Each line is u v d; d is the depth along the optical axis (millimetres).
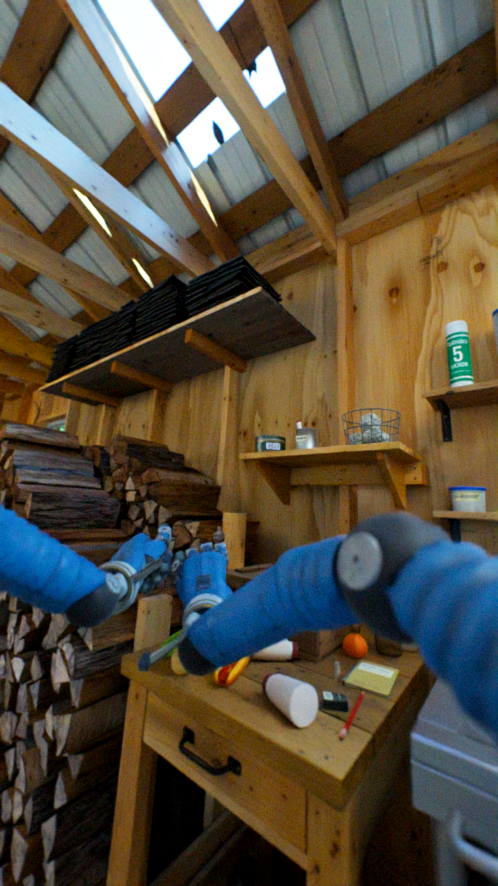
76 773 771
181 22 794
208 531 1184
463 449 1085
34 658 929
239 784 578
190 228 1909
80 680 802
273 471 1248
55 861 730
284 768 507
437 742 421
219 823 985
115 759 847
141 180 1788
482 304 1137
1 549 397
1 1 1401
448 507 1078
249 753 546
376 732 566
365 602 270
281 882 1076
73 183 1212
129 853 695
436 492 1108
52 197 2039
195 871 903
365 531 293
